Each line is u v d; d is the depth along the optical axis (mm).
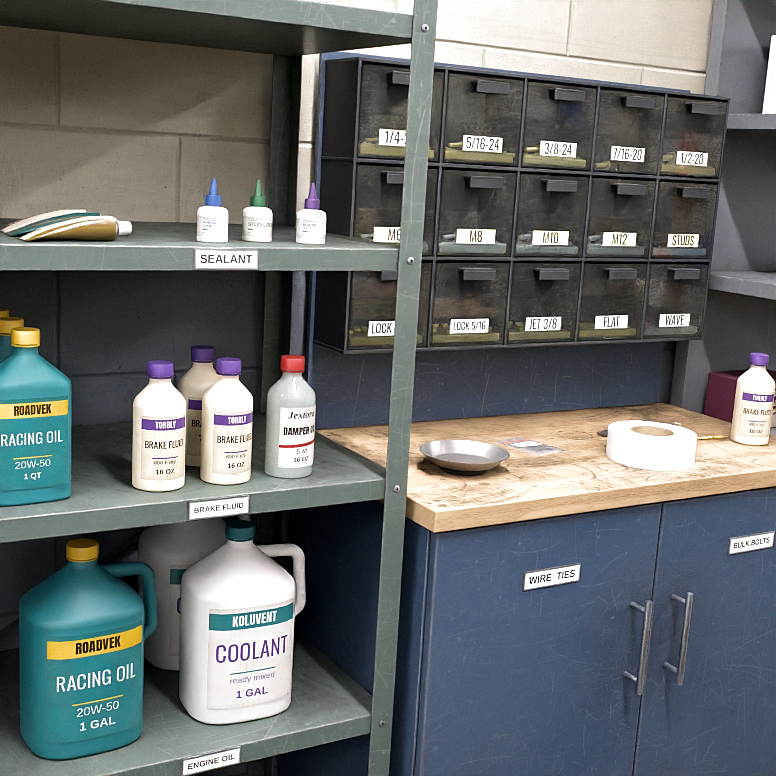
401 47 2081
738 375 2565
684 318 2365
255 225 1577
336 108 1949
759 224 2604
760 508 2050
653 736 2027
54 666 1537
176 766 1597
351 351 1977
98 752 1590
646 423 2090
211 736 1660
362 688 1838
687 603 1942
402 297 1625
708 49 2456
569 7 2251
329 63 1963
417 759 1775
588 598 1877
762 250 2626
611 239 2222
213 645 1662
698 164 2298
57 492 1479
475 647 1774
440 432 2157
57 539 1938
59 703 1548
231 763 1639
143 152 1880
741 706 2136
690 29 2419
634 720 1994
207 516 1541
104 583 1585
